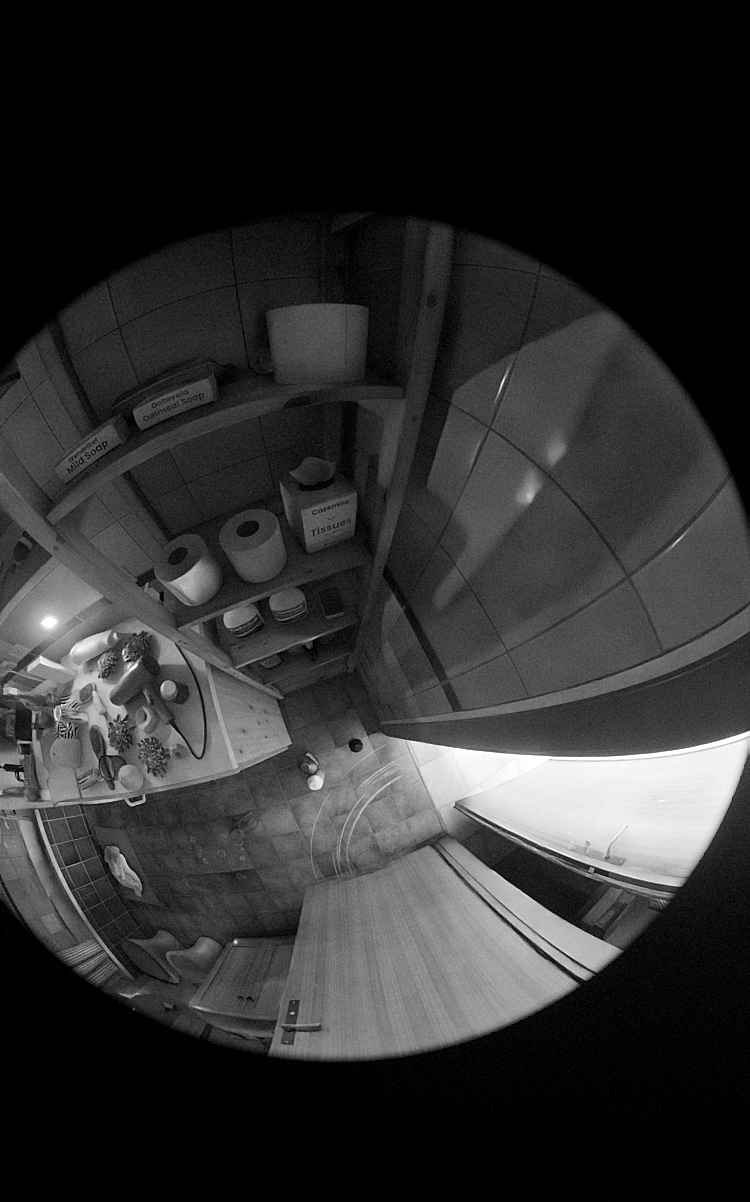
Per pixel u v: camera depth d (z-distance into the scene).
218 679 0.697
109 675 0.618
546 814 0.651
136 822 1.096
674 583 0.059
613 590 0.122
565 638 0.190
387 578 0.601
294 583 0.468
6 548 0.207
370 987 0.216
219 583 0.452
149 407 0.133
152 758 0.500
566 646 0.191
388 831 1.179
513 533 0.214
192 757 0.545
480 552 0.277
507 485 0.191
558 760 1.171
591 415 0.067
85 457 0.129
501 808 0.906
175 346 0.156
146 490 0.388
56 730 0.513
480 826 1.149
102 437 0.127
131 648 0.609
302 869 1.078
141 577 0.591
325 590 0.789
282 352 0.139
